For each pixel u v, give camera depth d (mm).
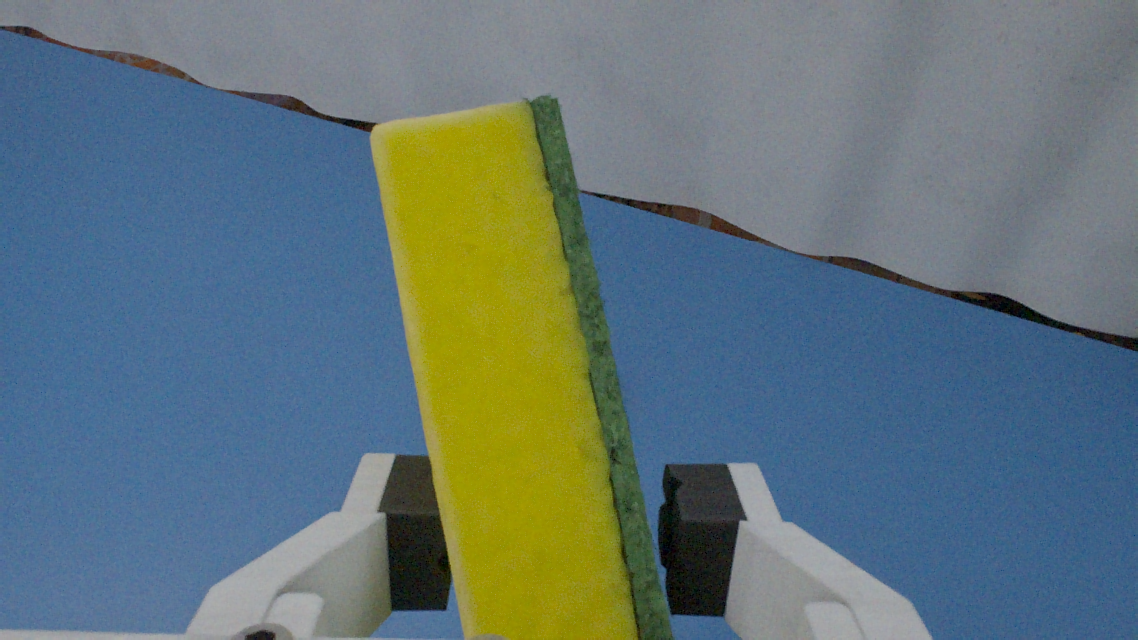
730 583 114
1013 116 509
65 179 739
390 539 110
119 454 553
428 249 107
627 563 106
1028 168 533
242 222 698
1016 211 564
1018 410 565
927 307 626
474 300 107
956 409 566
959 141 541
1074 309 602
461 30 652
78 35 867
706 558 113
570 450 106
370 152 756
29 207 715
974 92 512
